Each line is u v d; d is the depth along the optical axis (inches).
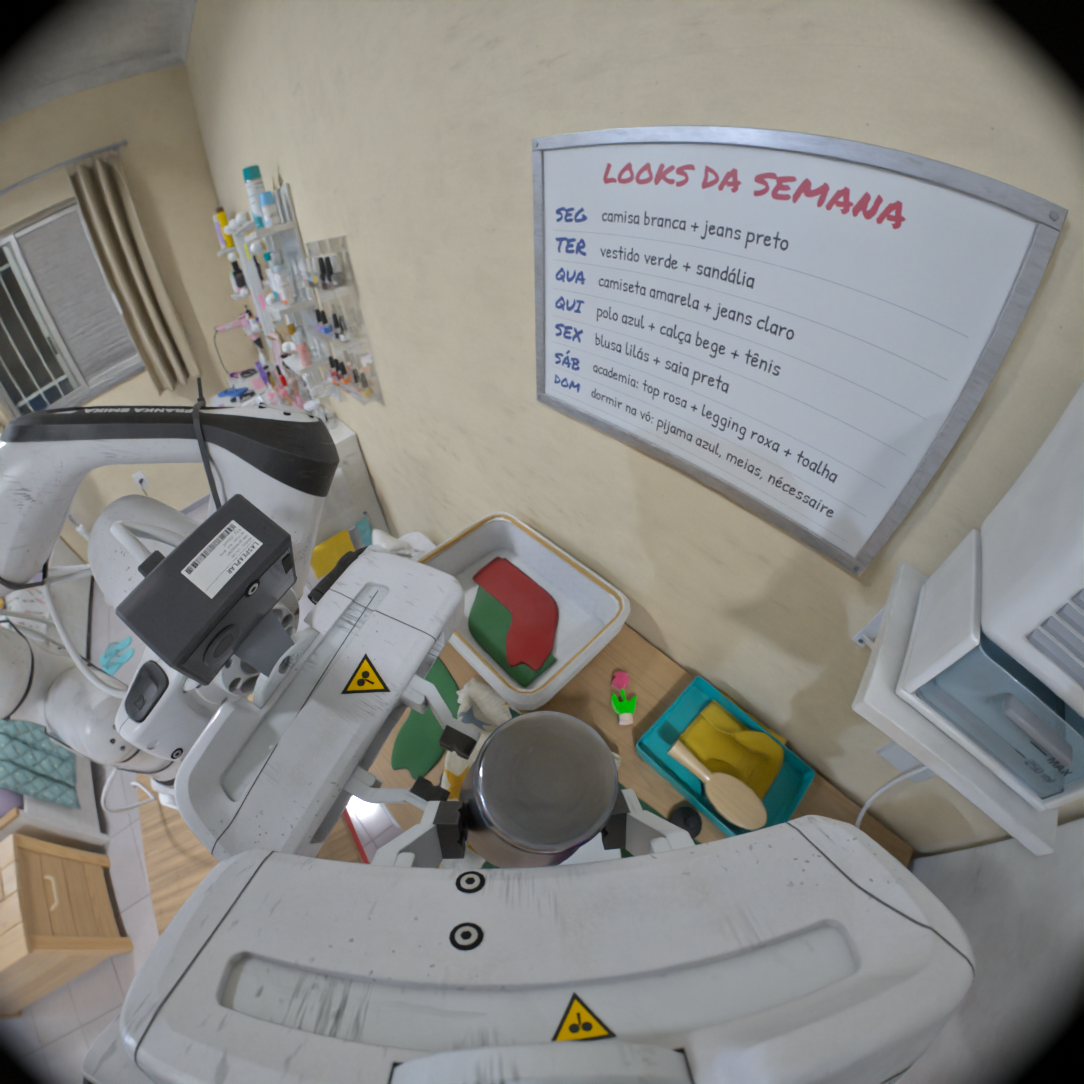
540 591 26.96
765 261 9.06
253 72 20.73
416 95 13.36
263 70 19.57
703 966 2.23
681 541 18.89
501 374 22.41
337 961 2.32
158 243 52.60
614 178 10.55
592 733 4.62
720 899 2.84
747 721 19.73
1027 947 4.39
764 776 17.79
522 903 3.14
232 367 80.85
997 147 3.07
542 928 2.82
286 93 19.77
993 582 5.37
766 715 20.01
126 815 39.62
